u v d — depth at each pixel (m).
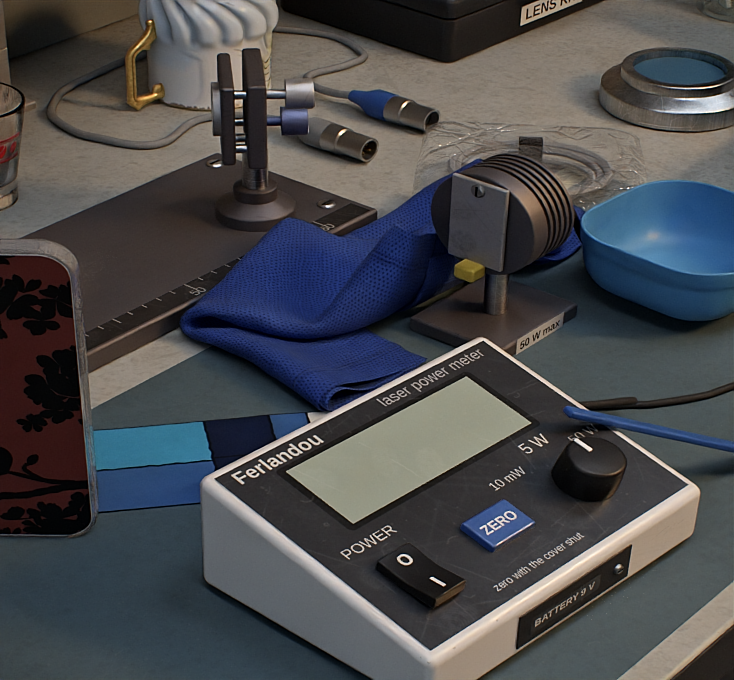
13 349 0.771
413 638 0.729
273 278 0.997
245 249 1.042
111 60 1.297
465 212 0.947
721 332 1.001
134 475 0.877
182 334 0.989
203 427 0.913
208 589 0.808
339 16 1.345
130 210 1.079
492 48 1.330
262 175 1.056
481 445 0.816
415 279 0.984
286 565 0.756
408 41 1.314
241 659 0.770
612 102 1.229
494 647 0.751
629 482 0.817
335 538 0.759
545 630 0.775
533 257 0.946
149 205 1.085
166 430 0.910
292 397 0.938
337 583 0.743
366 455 0.797
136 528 0.844
